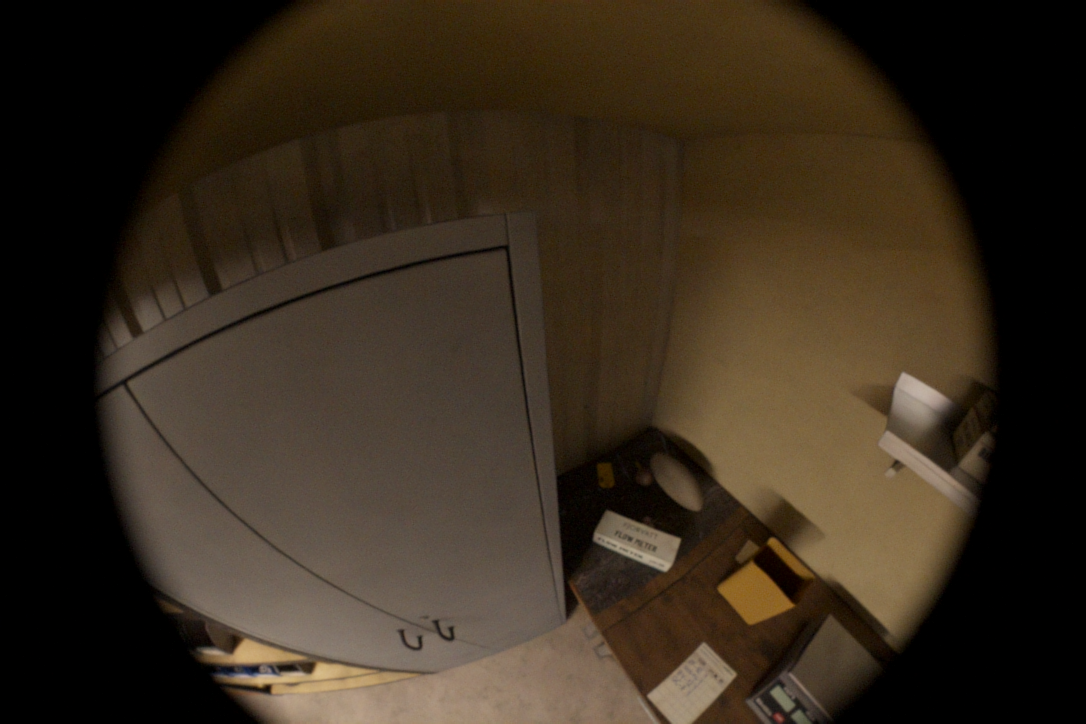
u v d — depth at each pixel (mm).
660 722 327
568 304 762
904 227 240
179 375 102
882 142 204
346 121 315
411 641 492
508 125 467
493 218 173
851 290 395
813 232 435
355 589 294
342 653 407
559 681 895
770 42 132
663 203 755
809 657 295
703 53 198
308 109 226
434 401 220
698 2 110
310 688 607
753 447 767
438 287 180
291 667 497
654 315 970
